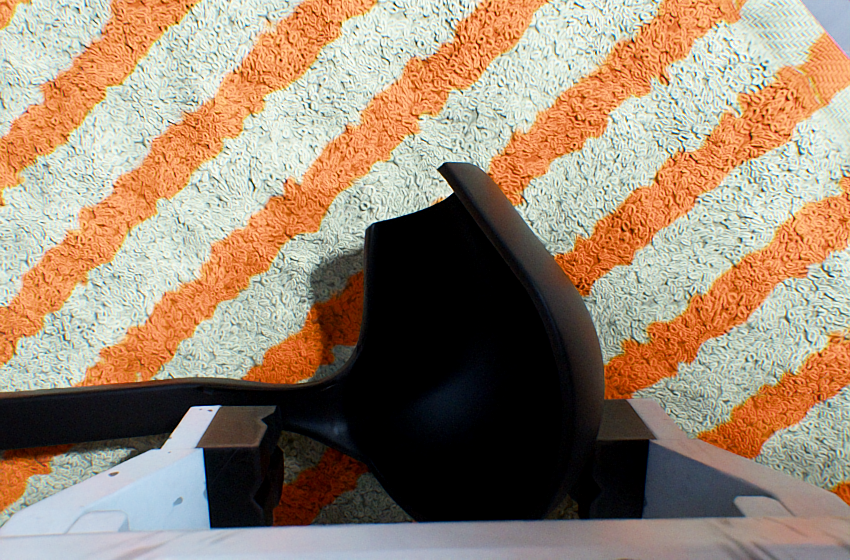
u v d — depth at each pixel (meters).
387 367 0.120
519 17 0.117
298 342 0.128
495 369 0.121
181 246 0.127
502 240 0.086
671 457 0.096
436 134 0.120
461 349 0.123
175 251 0.127
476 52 0.118
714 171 0.118
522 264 0.085
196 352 0.130
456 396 0.123
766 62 0.115
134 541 0.063
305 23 0.120
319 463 0.131
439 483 0.114
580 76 0.117
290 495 0.132
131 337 0.130
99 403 0.119
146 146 0.125
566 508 0.128
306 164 0.123
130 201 0.126
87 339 0.131
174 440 0.099
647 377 0.123
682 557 0.060
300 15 0.119
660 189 0.119
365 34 0.119
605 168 0.119
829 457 0.122
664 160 0.118
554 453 0.105
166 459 0.094
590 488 0.105
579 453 0.085
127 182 0.126
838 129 0.115
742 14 0.114
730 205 0.118
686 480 0.094
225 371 0.130
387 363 0.119
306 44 0.120
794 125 0.116
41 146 0.126
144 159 0.125
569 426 0.082
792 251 0.118
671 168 0.118
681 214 0.119
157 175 0.125
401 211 0.123
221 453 0.098
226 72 0.122
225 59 0.122
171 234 0.127
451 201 0.111
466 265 0.117
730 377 0.122
